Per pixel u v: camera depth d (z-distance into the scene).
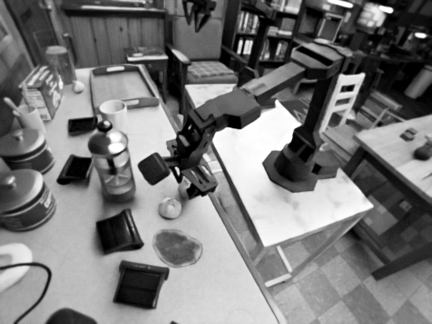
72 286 0.361
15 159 0.457
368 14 3.597
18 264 0.290
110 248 0.403
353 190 0.753
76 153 0.599
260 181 0.717
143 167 0.393
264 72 3.208
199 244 0.468
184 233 0.482
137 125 0.736
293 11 2.664
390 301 1.260
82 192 0.510
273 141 0.891
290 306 1.176
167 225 0.489
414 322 1.193
